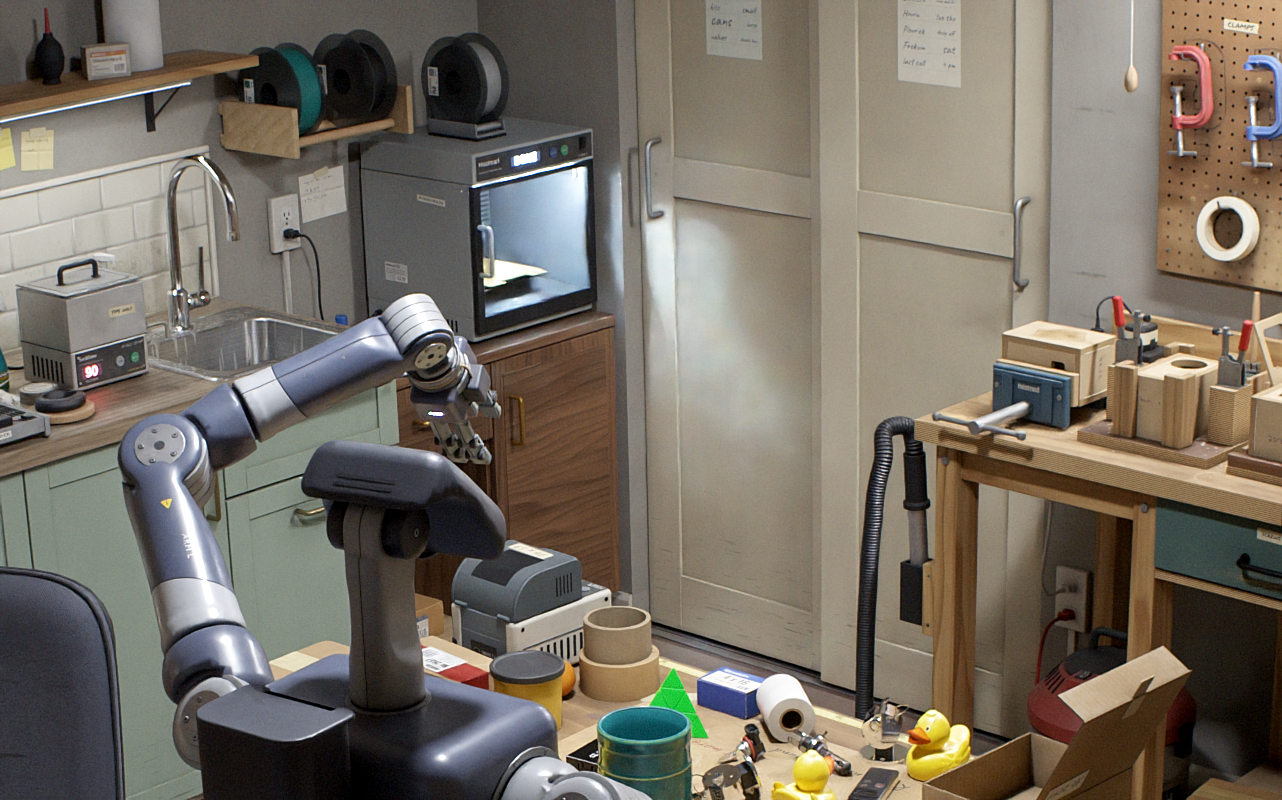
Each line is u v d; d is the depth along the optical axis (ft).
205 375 16.081
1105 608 16.251
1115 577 16.146
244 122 17.481
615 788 7.798
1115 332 15.834
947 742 10.374
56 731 11.448
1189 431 13.754
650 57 18.252
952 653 15.069
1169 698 9.531
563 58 18.603
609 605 11.640
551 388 18.632
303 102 17.230
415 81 18.830
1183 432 13.711
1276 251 14.863
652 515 19.579
